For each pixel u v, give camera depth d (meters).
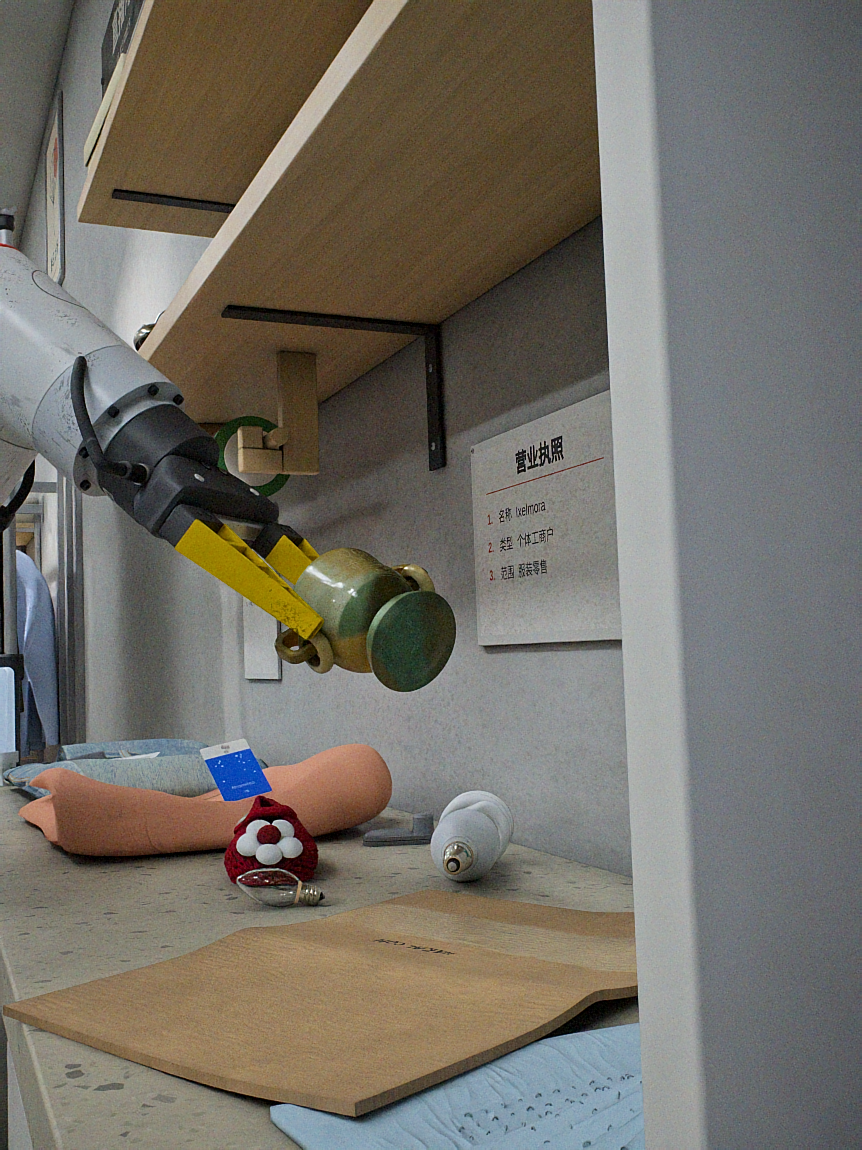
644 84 0.201
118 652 2.660
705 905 0.192
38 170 4.383
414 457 1.056
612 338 0.211
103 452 0.605
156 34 1.103
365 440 1.172
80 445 0.600
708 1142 0.189
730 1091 0.191
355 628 0.560
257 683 1.556
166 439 0.600
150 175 1.421
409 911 0.639
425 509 1.034
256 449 1.048
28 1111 0.450
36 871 0.829
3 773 1.395
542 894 0.691
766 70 0.211
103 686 2.884
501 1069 0.391
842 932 0.204
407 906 0.652
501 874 0.757
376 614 0.545
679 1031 0.194
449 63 0.557
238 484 0.637
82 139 3.194
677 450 0.197
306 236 0.779
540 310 0.840
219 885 0.754
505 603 0.879
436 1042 0.413
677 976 0.194
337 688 1.256
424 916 0.626
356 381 1.195
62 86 3.632
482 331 0.927
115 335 0.639
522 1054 0.404
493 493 0.897
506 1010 0.444
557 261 0.817
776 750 0.201
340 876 0.770
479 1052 0.393
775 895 0.198
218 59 1.153
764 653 0.201
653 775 0.200
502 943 0.562
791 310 0.209
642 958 0.204
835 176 0.216
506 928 0.592
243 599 1.598
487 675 0.922
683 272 0.200
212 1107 0.380
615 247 0.210
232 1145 0.349
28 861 0.873
